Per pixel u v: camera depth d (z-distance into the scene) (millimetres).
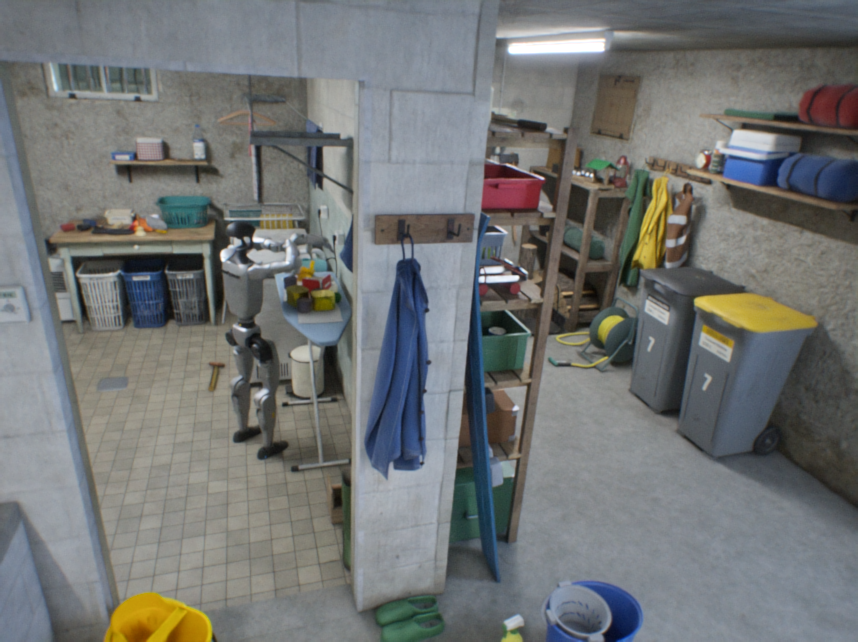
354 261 1939
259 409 3250
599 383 4375
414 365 1833
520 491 2701
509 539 2807
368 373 1979
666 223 4442
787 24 2263
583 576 2658
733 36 2898
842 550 2905
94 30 1395
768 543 2921
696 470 3446
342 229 3620
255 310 3042
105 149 4670
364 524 2239
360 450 2098
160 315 4950
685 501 3182
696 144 4169
